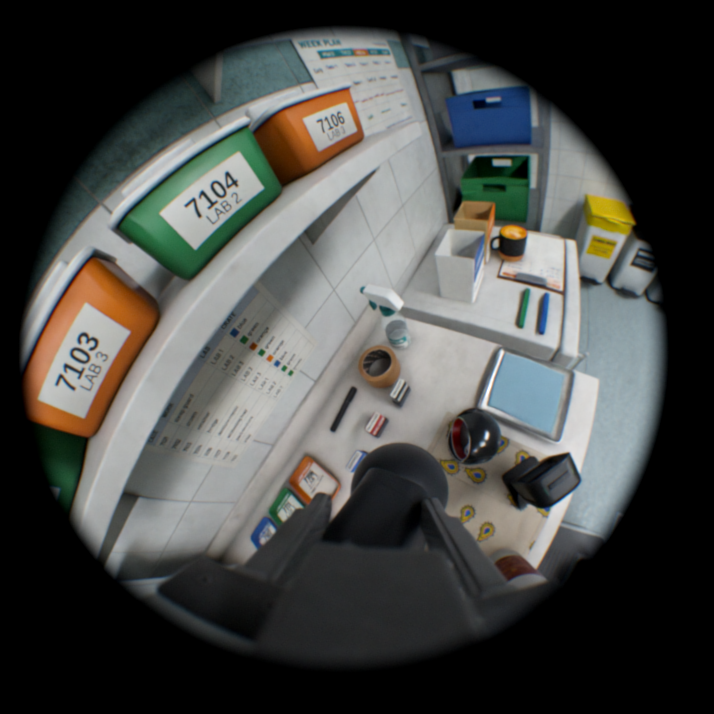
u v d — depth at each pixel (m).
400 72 0.354
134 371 0.101
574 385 0.312
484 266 0.627
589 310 1.003
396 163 0.492
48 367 0.063
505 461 0.320
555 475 0.178
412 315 0.706
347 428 0.507
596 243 0.833
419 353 0.527
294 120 0.126
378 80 0.320
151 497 0.275
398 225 0.594
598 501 0.541
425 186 0.644
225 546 0.431
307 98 0.119
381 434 0.463
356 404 0.531
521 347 0.489
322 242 0.414
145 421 0.088
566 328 0.411
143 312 0.109
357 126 0.172
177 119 0.151
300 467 0.487
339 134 0.162
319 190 0.125
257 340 0.372
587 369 0.878
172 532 0.315
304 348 0.467
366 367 0.549
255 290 0.339
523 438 0.324
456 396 0.432
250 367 0.378
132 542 0.240
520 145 0.432
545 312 0.443
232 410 0.372
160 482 0.286
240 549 0.429
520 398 0.359
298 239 0.371
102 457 0.071
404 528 0.109
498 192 0.644
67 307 0.068
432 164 0.636
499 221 0.741
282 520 0.432
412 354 0.534
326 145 0.159
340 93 0.137
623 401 0.672
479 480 0.326
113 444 0.074
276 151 0.151
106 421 0.094
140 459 0.253
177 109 0.143
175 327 0.092
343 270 0.487
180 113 0.148
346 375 0.591
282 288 0.383
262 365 0.397
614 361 0.788
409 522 0.113
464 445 0.305
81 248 0.137
